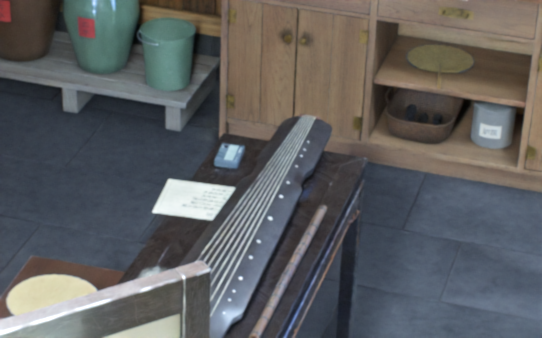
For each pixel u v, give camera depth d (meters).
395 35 5.565
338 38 5.221
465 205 5.214
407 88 5.257
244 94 5.443
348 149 5.458
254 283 3.488
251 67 5.380
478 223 5.113
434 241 5.005
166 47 5.523
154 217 5.082
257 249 3.594
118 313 1.656
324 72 5.302
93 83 5.666
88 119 5.678
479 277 4.824
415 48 5.494
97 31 5.585
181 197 3.890
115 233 4.983
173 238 3.719
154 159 5.426
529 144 5.197
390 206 5.193
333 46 5.242
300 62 5.311
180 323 1.723
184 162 5.414
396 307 4.664
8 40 5.730
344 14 5.170
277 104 5.422
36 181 5.262
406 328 4.568
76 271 4.002
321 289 4.736
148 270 3.592
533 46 5.469
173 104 5.566
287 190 3.840
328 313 4.623
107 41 5.622
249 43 5.336
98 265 4.815
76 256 4.856
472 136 5.410
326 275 4.807
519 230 5.082
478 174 5.348
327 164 4.069
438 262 4.894
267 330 3.395
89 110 5.742
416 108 5.614
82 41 5.637
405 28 5.586
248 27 5.306
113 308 1.649
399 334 4.540
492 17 5.013
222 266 3.487
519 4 4.962
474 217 5.146
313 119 4.175
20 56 5.780
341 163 4.075
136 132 5.599
